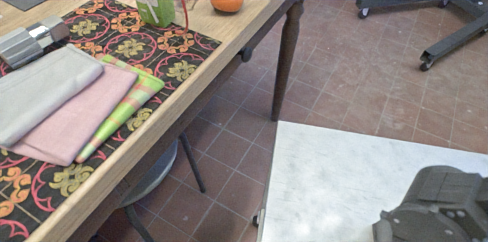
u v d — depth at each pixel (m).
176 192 1.119
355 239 0.444
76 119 0.348
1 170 0.327
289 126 0.570
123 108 0.365
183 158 1.210
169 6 0.484
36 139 0.342
